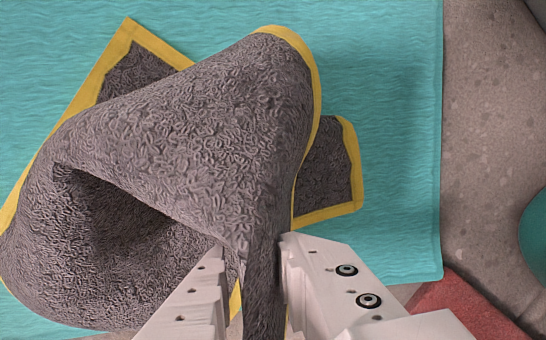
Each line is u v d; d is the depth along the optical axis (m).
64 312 0.168
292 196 0.156
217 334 0.097
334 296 0.093
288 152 0.122
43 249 0.146
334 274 0.101
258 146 0.116
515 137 0.235
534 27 0.227
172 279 0.190
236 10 0.191
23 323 0.196
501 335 0.246
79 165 0.122
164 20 0.186
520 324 0.263
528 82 0.231
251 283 0.106
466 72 0.222
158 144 0.111
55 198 0.133
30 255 0.148
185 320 0.090
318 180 0.205
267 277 0.113
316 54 0.202
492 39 0.222
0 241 0.178
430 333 0.066
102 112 0.119
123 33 0.179
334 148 0.202
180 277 0.192
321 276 0.101
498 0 0.219
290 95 0.128
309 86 0.138
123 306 0.180
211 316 0.090
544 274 0.236
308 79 0.138
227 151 0.112
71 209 0.140
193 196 0.107
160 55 0.184
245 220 0.105
